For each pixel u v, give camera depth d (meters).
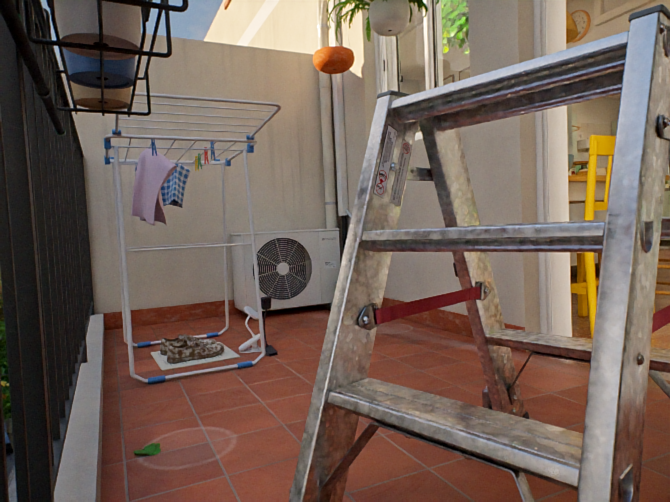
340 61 2.852
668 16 0.574
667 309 0.713
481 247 0.657
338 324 0.762
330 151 3.362
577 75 0.643
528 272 1.979
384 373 1.777
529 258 1.979
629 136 0.538
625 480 0.494
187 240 3.070
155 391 1.702
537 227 0.585
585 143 7.680
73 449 1.035
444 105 0.785
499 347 1.107
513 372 1.152
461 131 2.250
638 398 0.510
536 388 1.554
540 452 0.521
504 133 2.014
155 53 0.759
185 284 3.072
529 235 0.589
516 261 1.998
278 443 1.239
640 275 0.515
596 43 0.607
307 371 1.847
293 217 3.366
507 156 2.006
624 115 0.548
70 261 1.418
